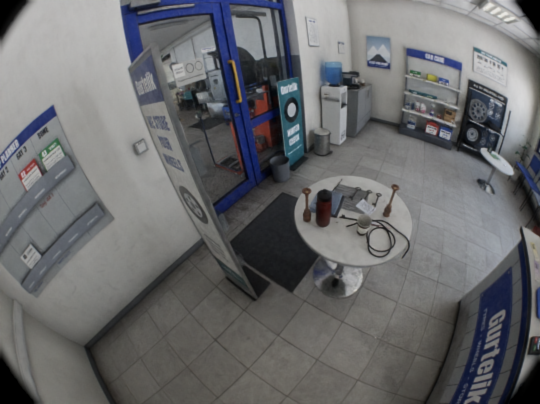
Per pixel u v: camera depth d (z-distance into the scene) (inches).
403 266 53.90
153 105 21.52
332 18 89.06
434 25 64.55
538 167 33.67
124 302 49.68
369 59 119.98
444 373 20.04
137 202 47.90
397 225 33.73
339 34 102.38
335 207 38.81
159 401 27.42
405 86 113.73
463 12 35.83
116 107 34.34
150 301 55.39
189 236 67.79
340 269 52.87
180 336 45.97
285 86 80.74
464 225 57.85
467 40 51.94
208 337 46.03
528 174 44.57
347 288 52.54
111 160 38.15
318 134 105.11
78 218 33.18
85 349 32.55
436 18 58.94
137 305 53.79
